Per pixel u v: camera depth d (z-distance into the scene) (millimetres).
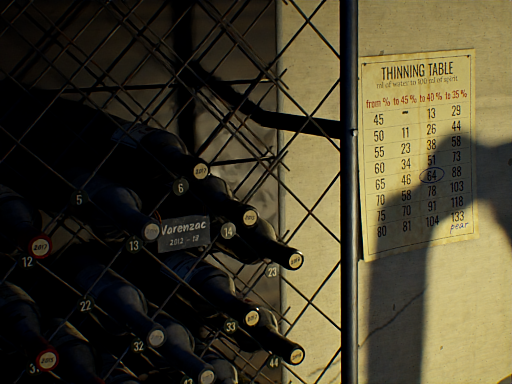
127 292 1209
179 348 1232
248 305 1199
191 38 1419
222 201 1216
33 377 1372
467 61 1785
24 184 1321
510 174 1901
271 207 1544
